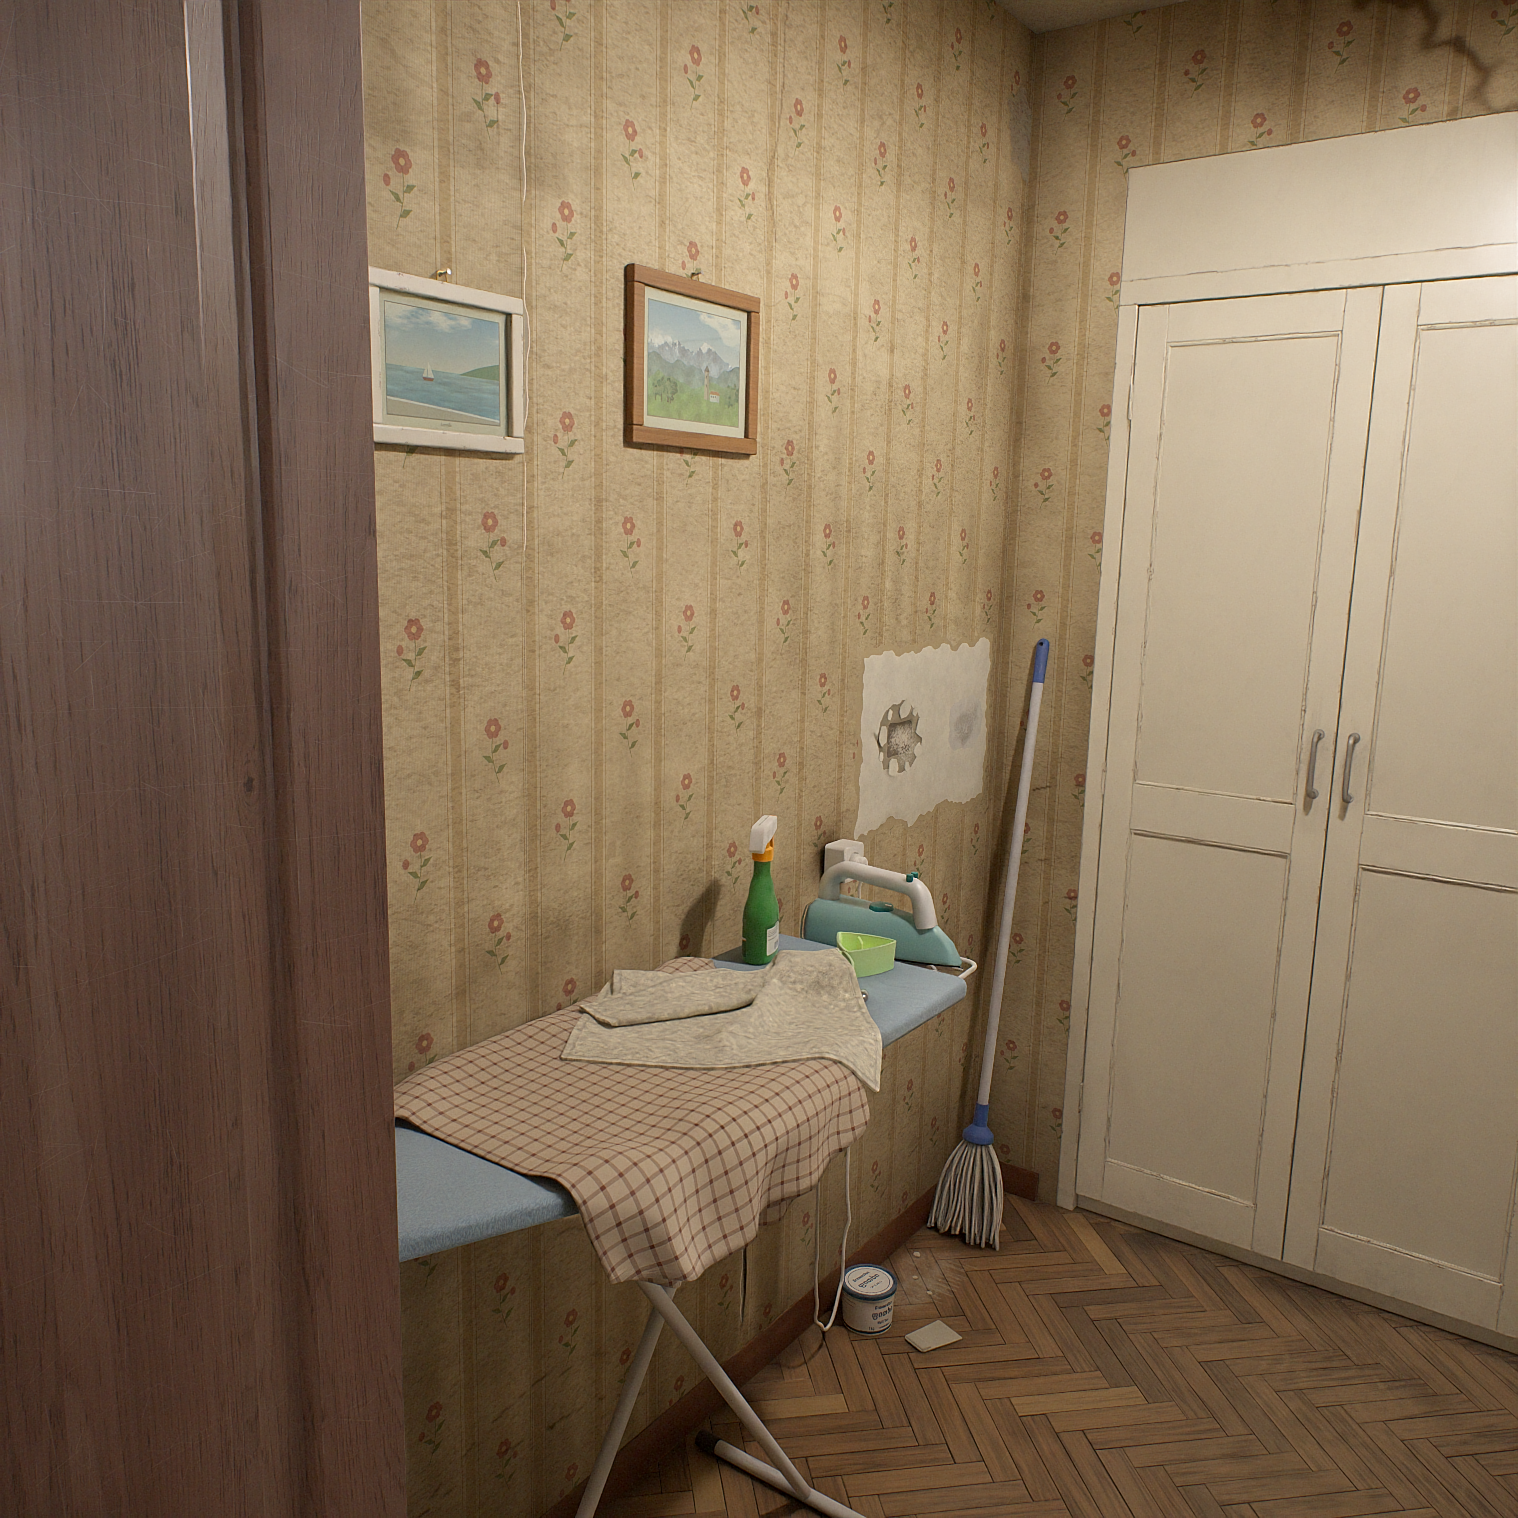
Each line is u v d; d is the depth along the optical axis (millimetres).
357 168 784
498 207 1562
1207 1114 2767
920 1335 2495
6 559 648
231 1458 825
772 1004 1775
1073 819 2848
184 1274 781
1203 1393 2351
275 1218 836
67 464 667
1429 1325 2572
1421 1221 2539
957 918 2879
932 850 2735
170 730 731
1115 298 2642
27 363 645
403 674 1531
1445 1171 2500
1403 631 2418
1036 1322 2553
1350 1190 2611
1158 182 2567
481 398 1569
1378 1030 2539
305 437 778
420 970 1609
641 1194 1325
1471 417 2307
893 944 1983
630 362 1773
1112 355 2661
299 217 756
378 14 1394
